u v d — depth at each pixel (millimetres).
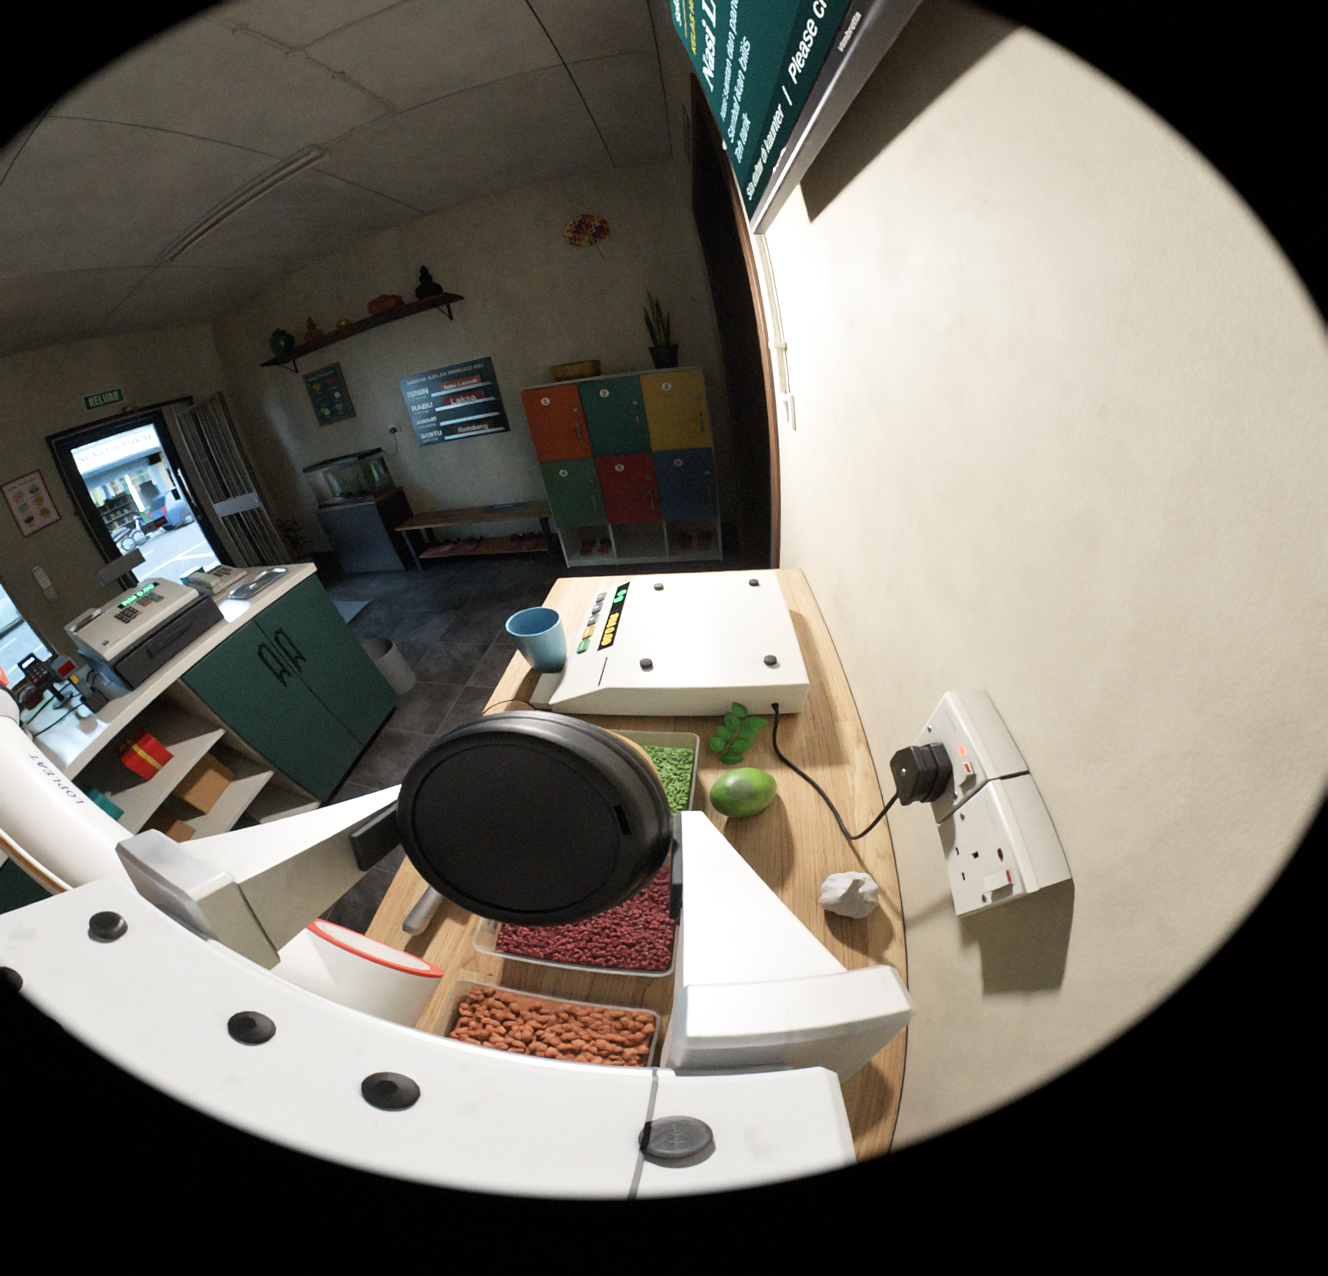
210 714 905
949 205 143
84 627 723
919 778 214
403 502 3244
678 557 2706
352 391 2802
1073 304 100
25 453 1256
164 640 818
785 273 571
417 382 2684
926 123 99
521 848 75
